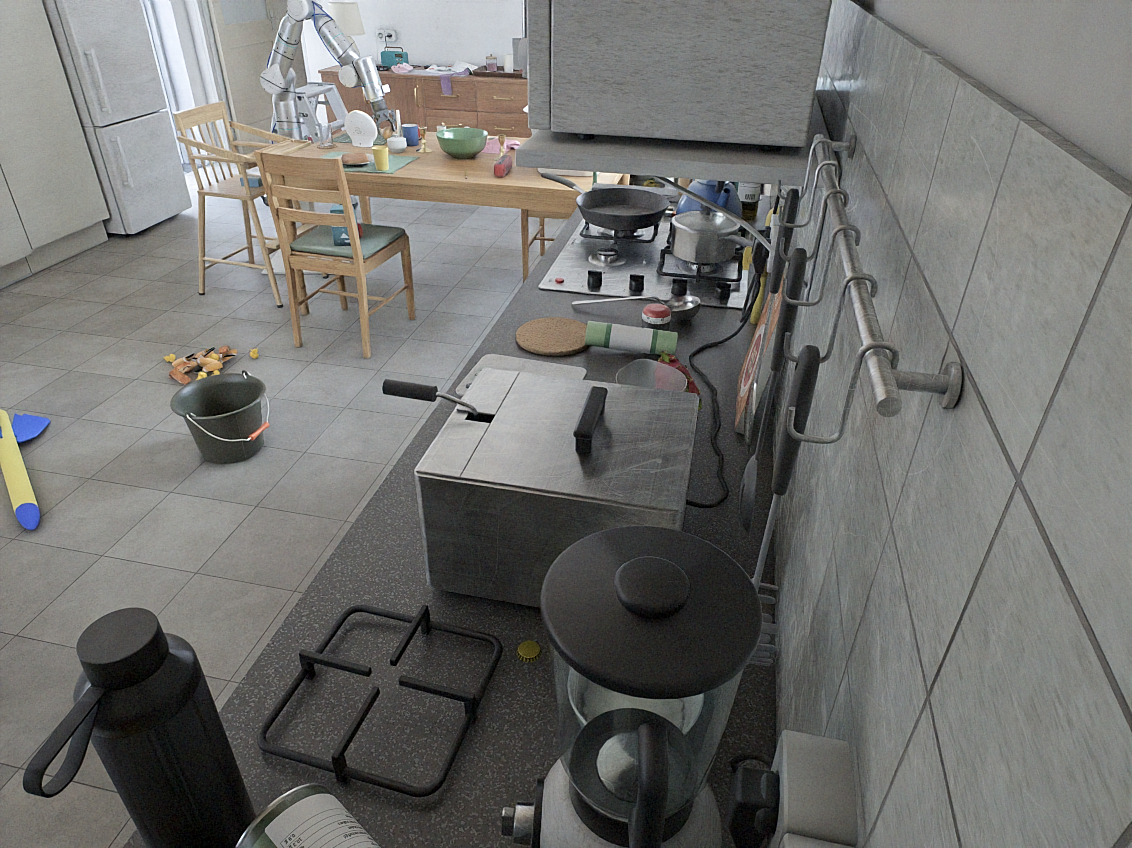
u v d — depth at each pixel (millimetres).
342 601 991
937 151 478
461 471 893
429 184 3324
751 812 495
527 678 891
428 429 1339
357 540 1091
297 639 937
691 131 951
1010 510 298
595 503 855
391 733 828
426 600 994
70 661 2020
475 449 933
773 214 1486
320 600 992
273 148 3772
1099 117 284
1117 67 275
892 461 488
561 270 1972
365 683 883
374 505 1159
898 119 611
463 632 927
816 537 739
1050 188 300
